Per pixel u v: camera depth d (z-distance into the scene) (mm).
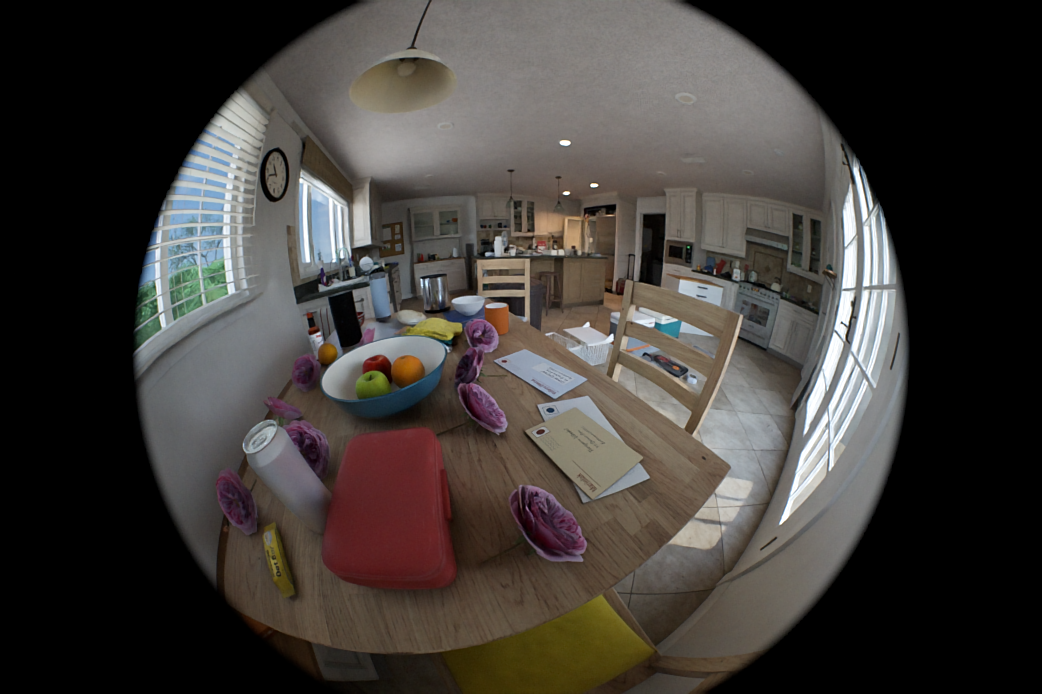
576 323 3272
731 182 1855
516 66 741
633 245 4941
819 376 792
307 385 464
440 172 2970
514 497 208
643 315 2431
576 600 143
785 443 914
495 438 374
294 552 126
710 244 3031
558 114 1423
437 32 308
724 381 1769
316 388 482
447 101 1109
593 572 172
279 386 913
